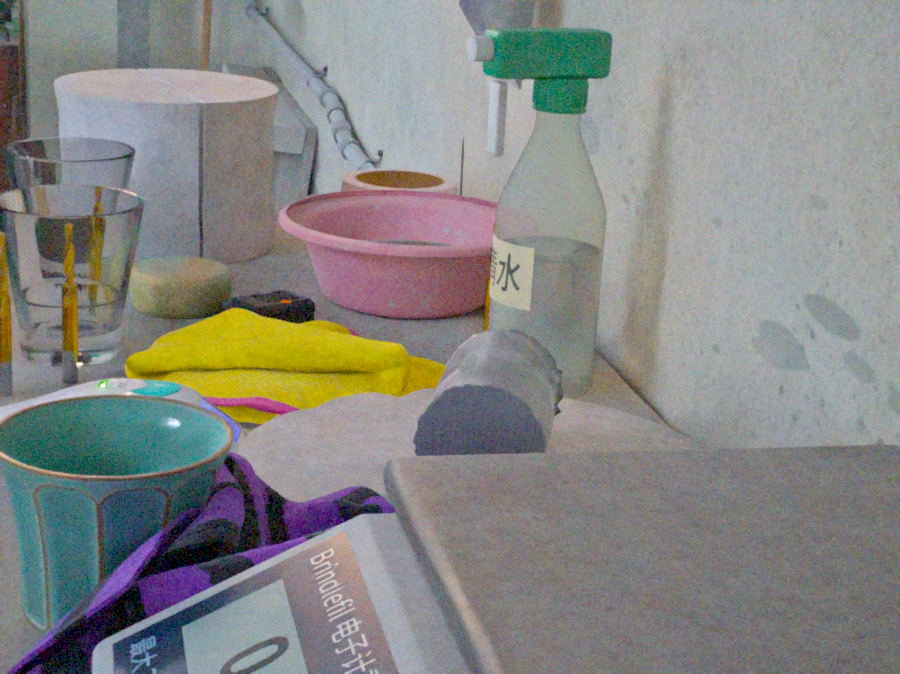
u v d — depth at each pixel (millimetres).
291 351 1046
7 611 753
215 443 741
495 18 1275
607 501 616
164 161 1322
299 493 829
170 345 1066
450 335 1207
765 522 605
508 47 1012
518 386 822
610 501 616
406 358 1044
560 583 546
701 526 598
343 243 1192
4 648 720
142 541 701
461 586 540
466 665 514
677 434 942
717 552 577
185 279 1200
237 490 729
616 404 1079
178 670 601
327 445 894
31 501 696
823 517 613
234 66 3191
